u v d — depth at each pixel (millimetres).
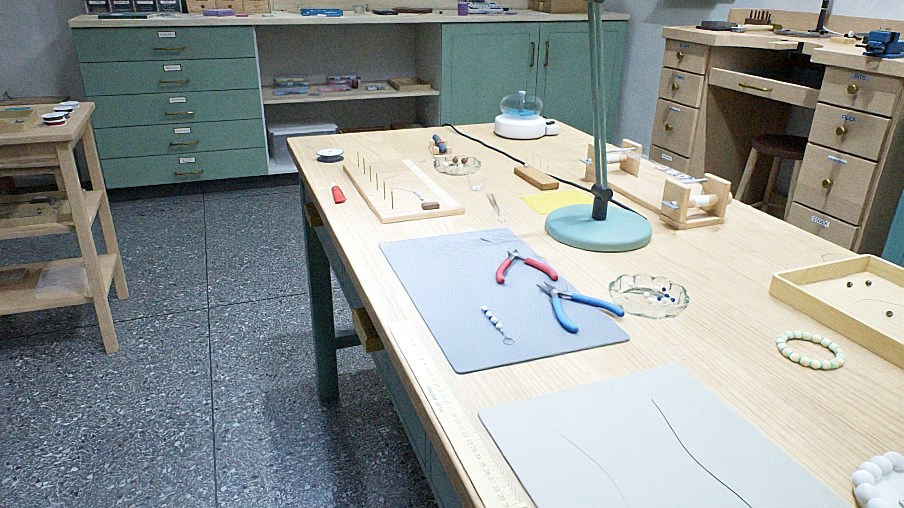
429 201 1120
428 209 1079
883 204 2061
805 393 652
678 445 572
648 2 3722
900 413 625
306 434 1693
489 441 579
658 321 780
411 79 3878
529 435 581
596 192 1010
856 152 2045
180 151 3227
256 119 3297
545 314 783
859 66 1987
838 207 2131
